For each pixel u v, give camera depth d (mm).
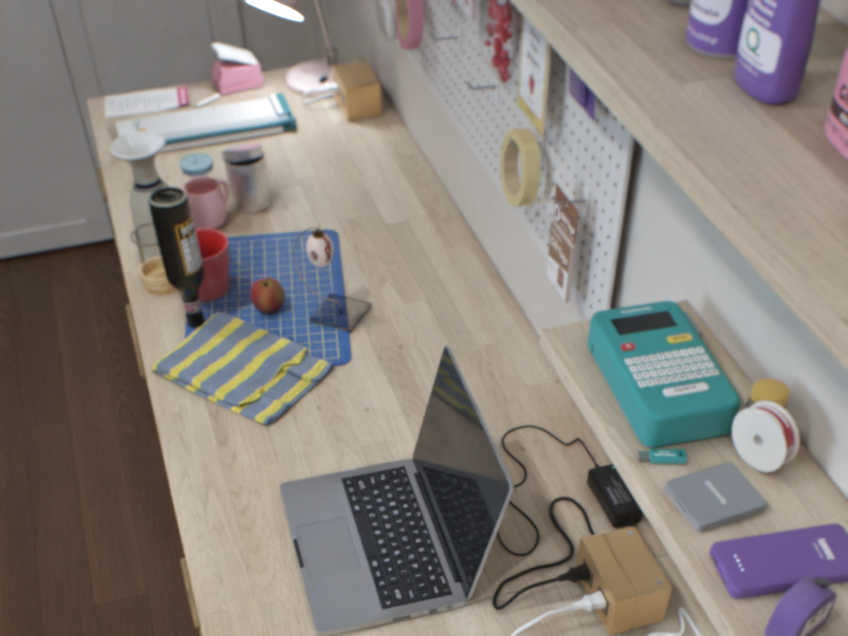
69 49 3026
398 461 1645
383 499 1592
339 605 1461
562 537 1549
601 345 1195
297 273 2001
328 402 1760
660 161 810
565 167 1518
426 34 2000
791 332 1107
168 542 2617
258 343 1838
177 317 1926
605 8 947
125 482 2760
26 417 2939
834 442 1080
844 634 968
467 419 1429
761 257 708
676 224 1289
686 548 1041
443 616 1460
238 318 1914
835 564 1002
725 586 1004
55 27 2974
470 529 1436
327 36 2459
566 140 1491
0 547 2622
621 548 1430
